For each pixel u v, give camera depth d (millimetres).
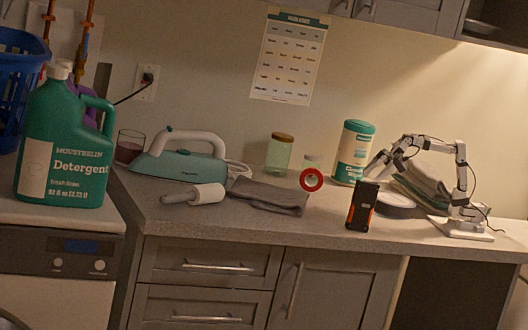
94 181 1990
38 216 1904
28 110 1923
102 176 1998
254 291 2479
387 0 2608
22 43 2425
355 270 2573
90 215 1976
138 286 2353
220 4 2788
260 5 2834
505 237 2824
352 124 2936
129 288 2345
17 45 2432
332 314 2603
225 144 2939
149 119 2823
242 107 2919
